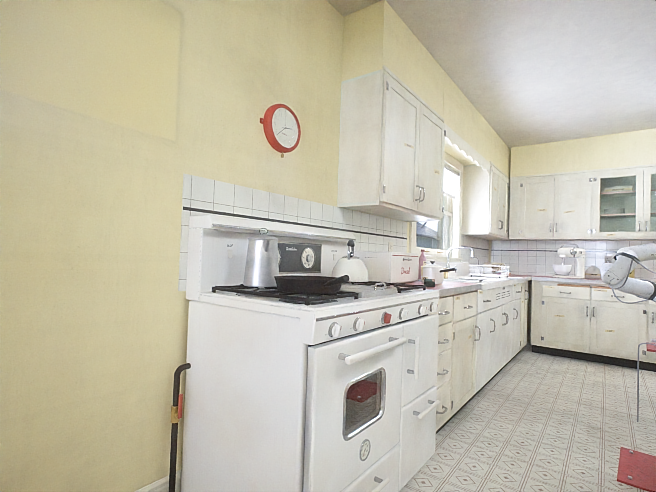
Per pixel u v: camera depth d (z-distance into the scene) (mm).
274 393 1183
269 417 1191
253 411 1236
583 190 4437
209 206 1583
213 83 1601
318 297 1206
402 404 1572
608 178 4544
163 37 1419
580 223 4441
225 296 1348
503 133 4418
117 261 1296
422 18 2363
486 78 3108
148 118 1377
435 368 1868
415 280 2517
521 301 4053
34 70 1103
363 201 2225
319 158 2193
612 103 3502
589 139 4435
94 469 1245
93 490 1244
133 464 1348
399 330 1537
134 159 1338
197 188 1536
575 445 2203
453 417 2538
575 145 4517
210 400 1374
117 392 1301
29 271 1099
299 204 2044
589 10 2236
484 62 2860
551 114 3809
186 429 1456
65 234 1171
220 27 1626
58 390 1161
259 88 1811
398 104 2322
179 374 1418
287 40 1964
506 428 2397
